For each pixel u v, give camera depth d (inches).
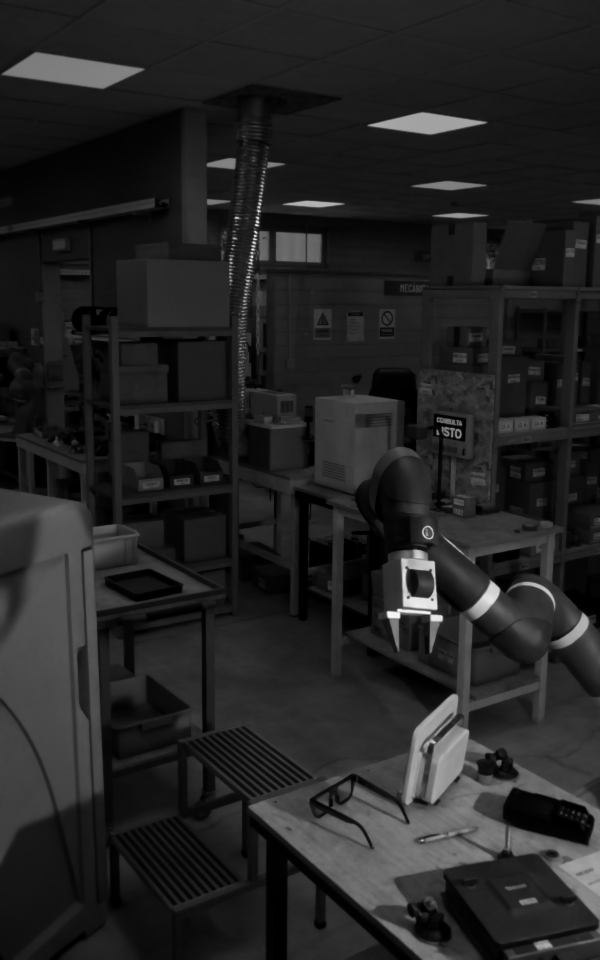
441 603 178.05
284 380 353.47
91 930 109.01
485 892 63.59
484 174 338.86
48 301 321.00
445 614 179.03
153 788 142.31
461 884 64.44
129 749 127.11
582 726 164.66
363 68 186.08
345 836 74.10
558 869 70.09
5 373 363.78
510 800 76.46
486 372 185.24
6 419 320.04
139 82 200.51
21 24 158.48
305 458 224.38
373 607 183.90
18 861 100.07
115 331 193.36
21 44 171.00
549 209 464.72
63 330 380.97
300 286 351.34
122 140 256.21
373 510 69.31
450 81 196.33
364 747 156.07
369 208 469.30
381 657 195.46
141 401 201.44
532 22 154.23
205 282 203.37
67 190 293.21
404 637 176.08
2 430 320.15
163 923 111.63
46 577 98.48
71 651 102.13
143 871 106.11
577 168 322.62
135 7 148.41
